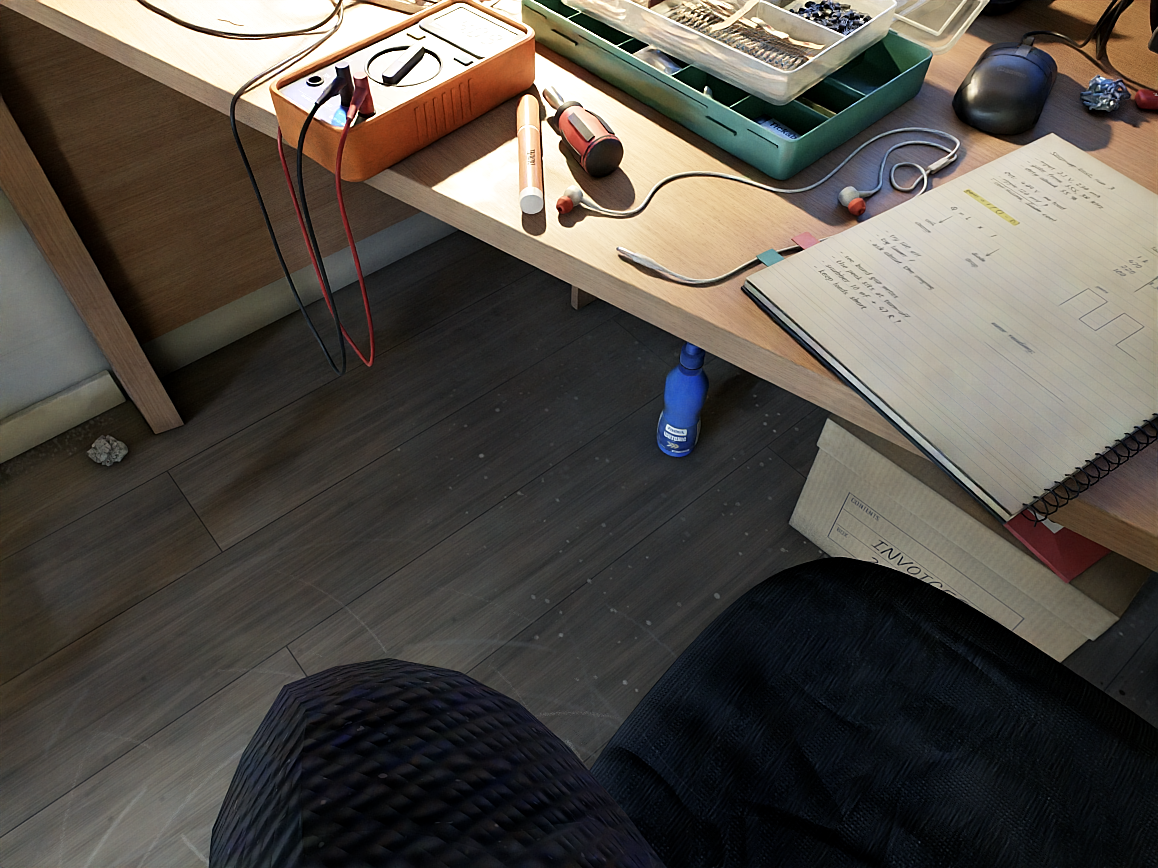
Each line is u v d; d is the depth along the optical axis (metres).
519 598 1.218
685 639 1.184
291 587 1.222
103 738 1.088
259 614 1.196
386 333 1.531
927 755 0.620
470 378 1.469
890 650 0.659
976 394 0.475
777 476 1.355
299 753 0.096
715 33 0.657
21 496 1.307
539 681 1.144
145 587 1.218
